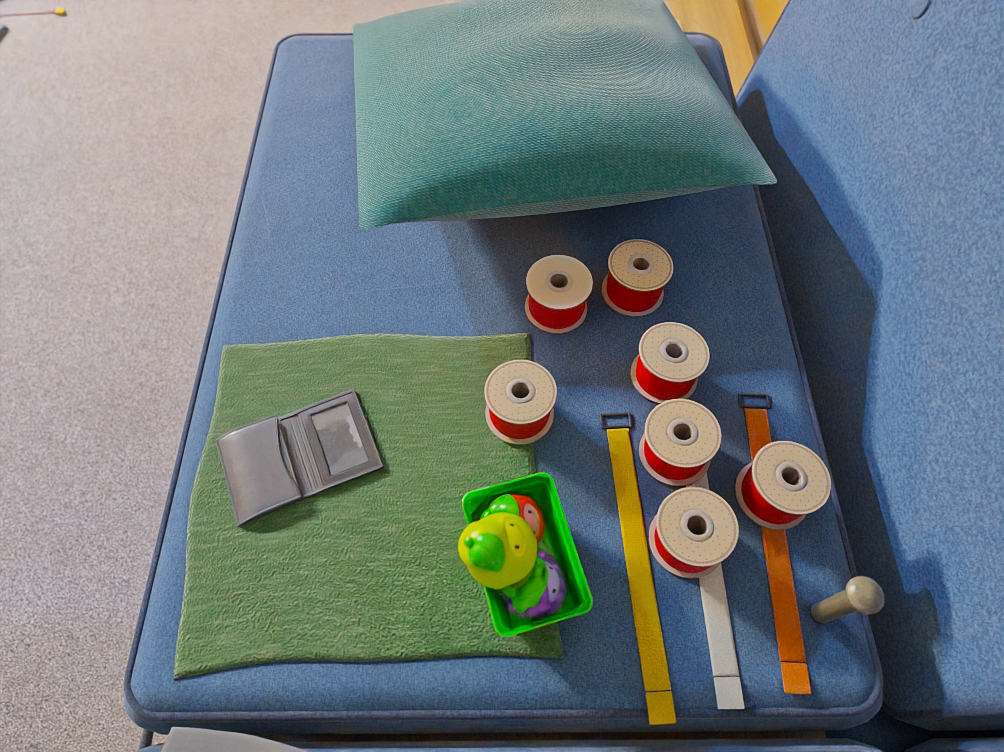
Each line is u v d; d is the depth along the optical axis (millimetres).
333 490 596
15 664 926
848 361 699
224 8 1625
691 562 522
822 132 772
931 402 586
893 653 609
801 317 788
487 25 723
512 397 587
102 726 890
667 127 640
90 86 1491
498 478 601
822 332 746
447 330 677
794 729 538
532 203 637
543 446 617
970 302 553
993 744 524
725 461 611
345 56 880
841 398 706
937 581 566
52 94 1478
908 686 589
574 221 746
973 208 556
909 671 589
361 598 552
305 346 666
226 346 666
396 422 628
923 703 577
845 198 723
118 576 983
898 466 619
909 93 639
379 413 632
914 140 628
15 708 900
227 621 543
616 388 646
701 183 644
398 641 536
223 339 673
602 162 630
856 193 705
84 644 938
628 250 669
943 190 589
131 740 882
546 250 726
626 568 565
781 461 561
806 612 548
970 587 534
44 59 1534
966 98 572
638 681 524
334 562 566
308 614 546
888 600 620
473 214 641
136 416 1106
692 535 530
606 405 638
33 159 1384
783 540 575
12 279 1238
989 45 552
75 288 1229
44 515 1026
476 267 715
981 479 531
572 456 613
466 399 639
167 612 547
